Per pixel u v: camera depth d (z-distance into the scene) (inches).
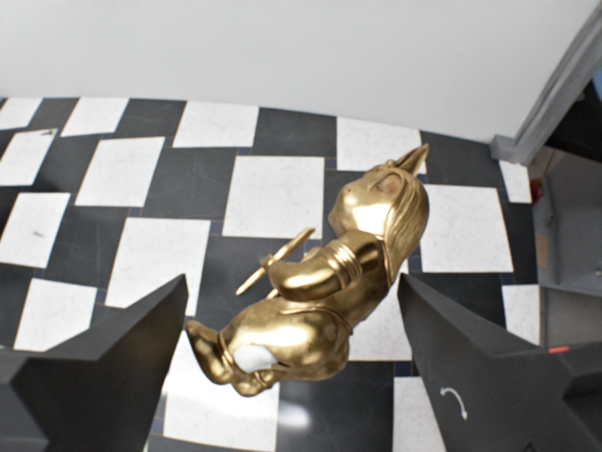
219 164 18.05
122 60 18.06
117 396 2.92
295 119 19.33
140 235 16.28
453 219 16.09
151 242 16.08
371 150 18.14
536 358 2.17
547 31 11.30
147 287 15.03
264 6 13.88
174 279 4.55
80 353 2.71
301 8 13.68
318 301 4.14
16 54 18.32
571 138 18.36
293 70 17.01
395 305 14.32
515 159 17.08
